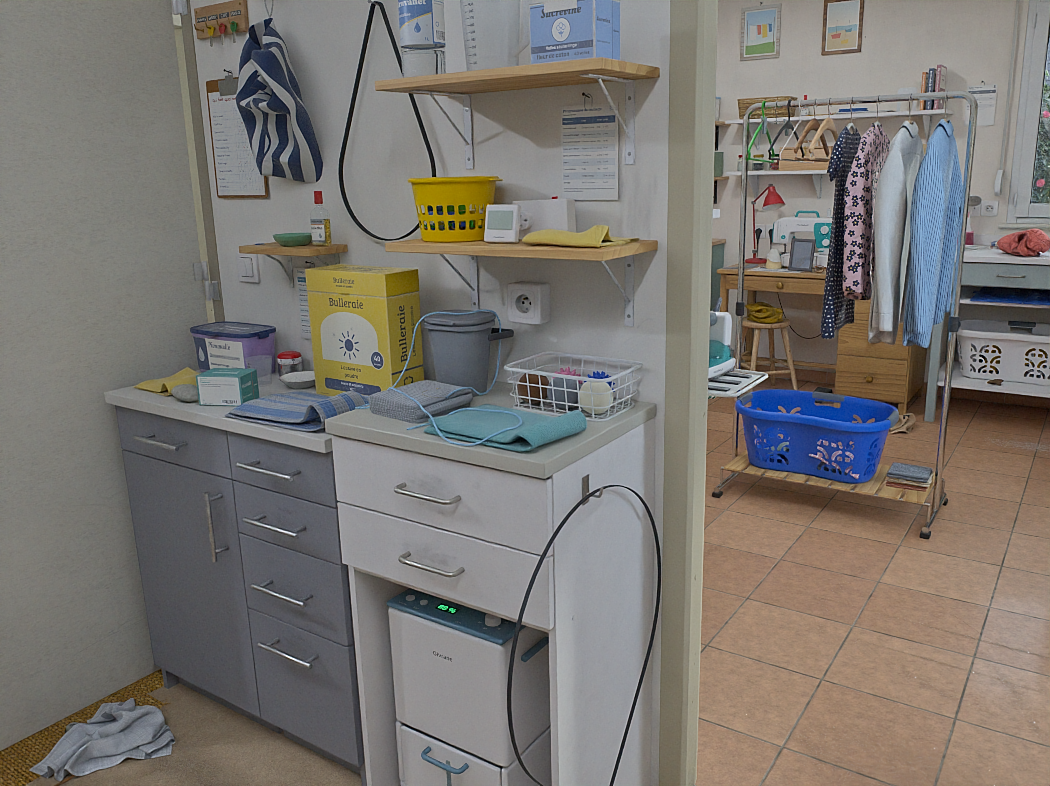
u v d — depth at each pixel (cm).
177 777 200.8
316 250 201.4
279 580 191.7
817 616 264.4
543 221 168.6
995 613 262.9
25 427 205.8
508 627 168.4
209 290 240.3
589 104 164.7
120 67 213.5
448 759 179.5
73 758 201.5
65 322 210.4
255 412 184.4
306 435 173.1
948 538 315.6
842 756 201.9
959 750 202.6
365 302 186.5
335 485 174.6
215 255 238.5
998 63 451.3
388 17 187.5
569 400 163.8
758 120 503.3
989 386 437.4
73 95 205.1
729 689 229.0
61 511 215.4
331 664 187.8
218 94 222.7
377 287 183.4
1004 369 443.8
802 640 251.4
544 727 181.4
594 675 162.9
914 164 315.5
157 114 223.0
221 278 239.8
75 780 200.4
